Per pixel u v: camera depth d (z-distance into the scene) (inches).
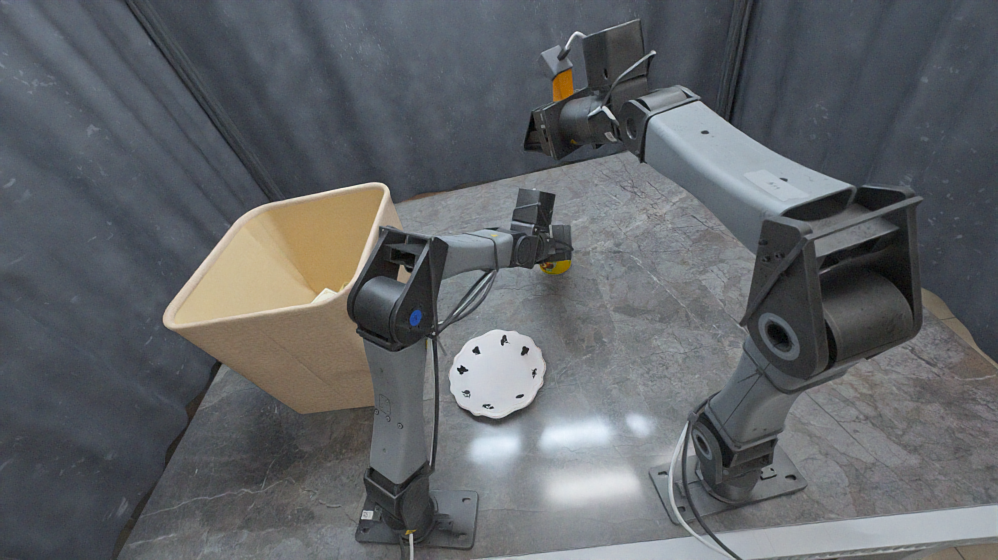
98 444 26.58
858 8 28.43
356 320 17.50
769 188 11.26
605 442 24.73
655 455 23.58
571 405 26.94
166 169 36.57
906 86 26.18
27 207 25.81
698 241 35.26
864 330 10.30
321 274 34.36
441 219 47.00
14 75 26.81
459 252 19.18
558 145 21.90
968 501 19.19
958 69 22.80
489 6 37.84
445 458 26.23
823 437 22.37
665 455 23.46
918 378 23.49
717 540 18.85
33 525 23.35
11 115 26.16
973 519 18.80
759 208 11.10
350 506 25.37
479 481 24.72
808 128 34.93
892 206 9.54
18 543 22.40
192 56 40.23
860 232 10.16
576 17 39.34
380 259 18.20
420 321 17.42
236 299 27.52
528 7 38.22
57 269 26.75
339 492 26.18
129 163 33.14
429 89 43.25
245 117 44.42
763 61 38.78
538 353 29.54
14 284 24.68
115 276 30.28
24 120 26.93
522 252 24.50
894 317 10.33
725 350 27.35
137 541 26.87
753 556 19.51
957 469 20.13
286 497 26.74
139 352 30.97
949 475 20.03
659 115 15.02
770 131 39.32
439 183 51.00
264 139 46.12
